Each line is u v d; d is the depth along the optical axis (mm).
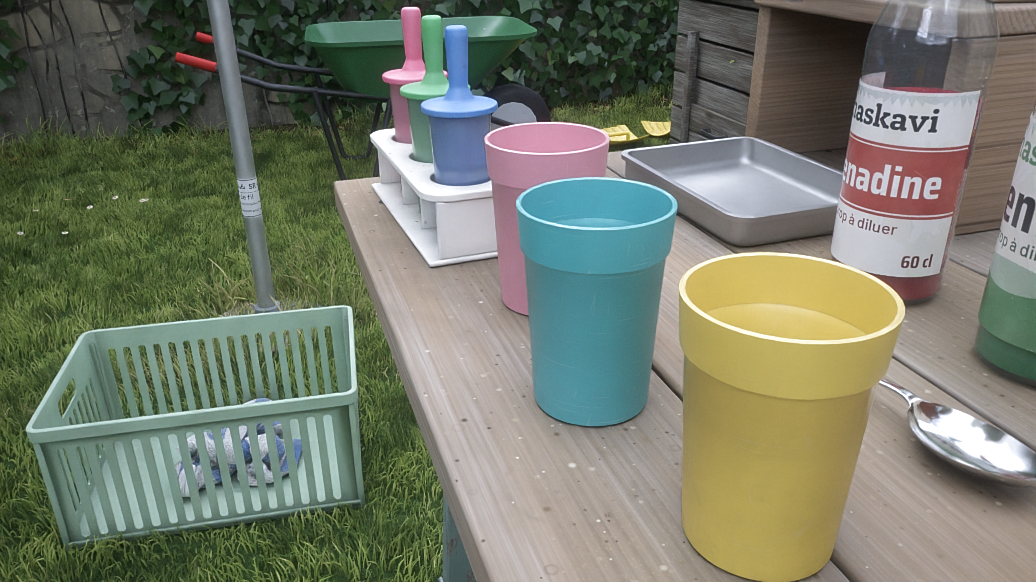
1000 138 592
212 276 2469
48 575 1378
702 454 299
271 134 4081
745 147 788
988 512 342
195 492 1441
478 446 388
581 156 460
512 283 505
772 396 267
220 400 1752
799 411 269
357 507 1529
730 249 610
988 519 339
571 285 365
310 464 1464
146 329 1659
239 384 1933
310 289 2325
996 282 429
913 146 470
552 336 383
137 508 1530
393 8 4101
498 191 484
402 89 624
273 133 3956
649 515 342
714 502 302
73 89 3916
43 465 1361
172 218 2945
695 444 302
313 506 1501
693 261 584
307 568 1363
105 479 1610
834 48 790
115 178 3343
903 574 312
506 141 513
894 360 455
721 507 300
